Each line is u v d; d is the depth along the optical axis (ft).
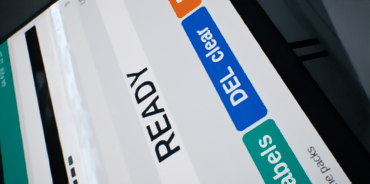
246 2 1.264
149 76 1.309
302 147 0.999
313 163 0.972
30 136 1.436
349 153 0.947
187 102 1.205
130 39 1.418
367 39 0.167
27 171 1.375
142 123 1.243
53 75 1.518
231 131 1.102
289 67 1.106
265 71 1.132
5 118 1.539
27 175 1.367
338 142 0.968
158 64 1.316
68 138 1.352
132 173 1.186
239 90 1.144
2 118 1.547
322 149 0.977
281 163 1.006
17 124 1.495
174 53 1.306
